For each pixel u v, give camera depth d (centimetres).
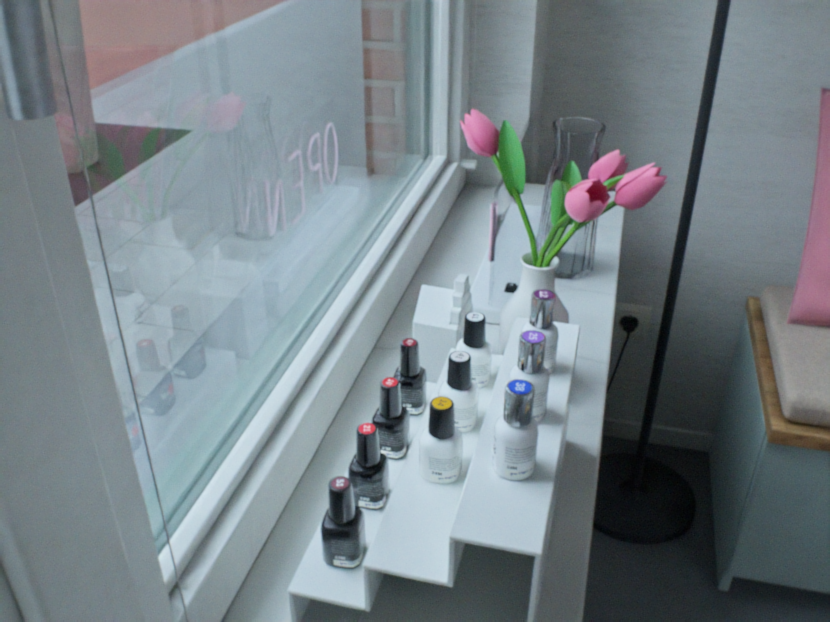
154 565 50.2
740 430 143.9
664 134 144.9
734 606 140.1
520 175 80.0
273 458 69.0
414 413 76.0
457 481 62.2
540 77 139.4
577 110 146.9
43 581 36.5
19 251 32.3
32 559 35.6
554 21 140.1
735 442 147.0
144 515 48.2
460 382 65.3
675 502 159.7
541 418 61.2
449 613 62.3
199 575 58.0
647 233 155.3
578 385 87.9
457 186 131.3
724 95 138.8
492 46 125.5
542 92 146.0
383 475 64.3
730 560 136.9
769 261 151.6
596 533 155.4
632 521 155.5
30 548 35.4
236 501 64.5
